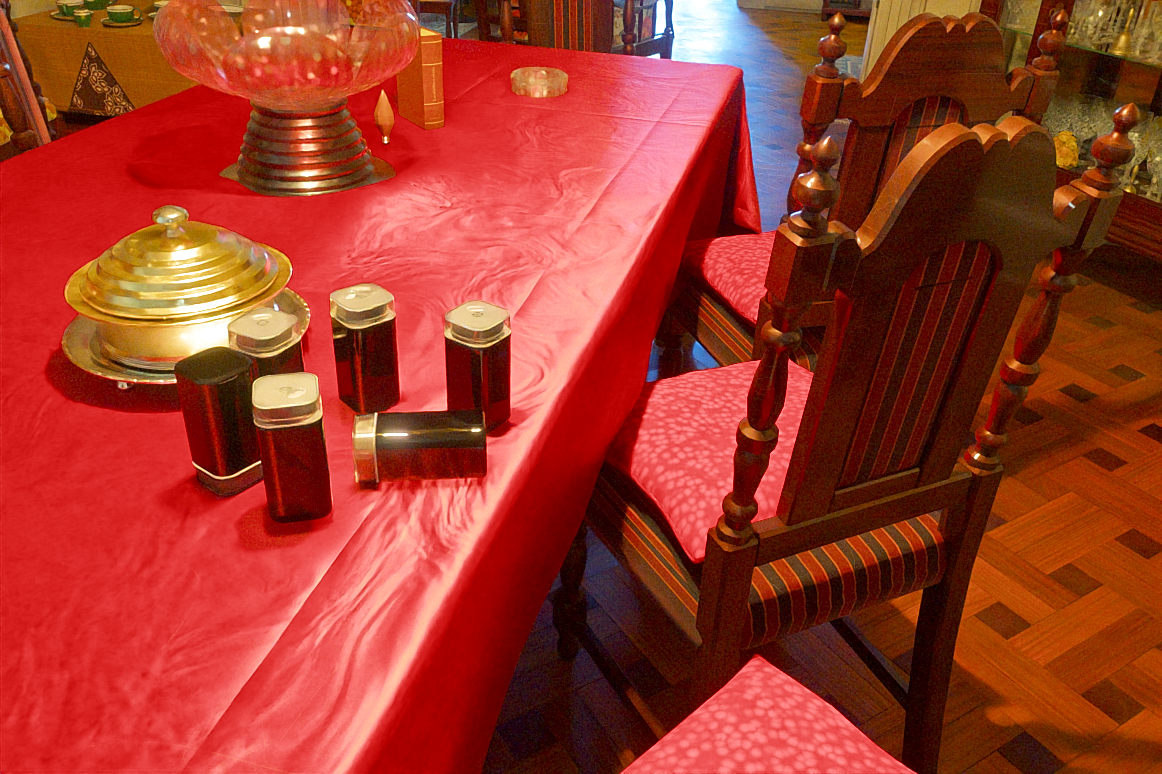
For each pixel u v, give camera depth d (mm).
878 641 1815
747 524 1142
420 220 1404
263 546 810
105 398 995
